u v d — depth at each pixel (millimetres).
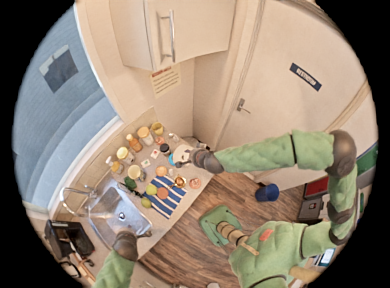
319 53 190
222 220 1088
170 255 916
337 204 64
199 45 345
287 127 718
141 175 583
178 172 689
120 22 168
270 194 1280
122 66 383
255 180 1484
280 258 145
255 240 310
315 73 298
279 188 1194
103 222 520
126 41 240
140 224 610
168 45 251
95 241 333
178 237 1084
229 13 285
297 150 135
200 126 1463
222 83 801
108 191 586
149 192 554
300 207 1174
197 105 1199
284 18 190
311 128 538
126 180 603
